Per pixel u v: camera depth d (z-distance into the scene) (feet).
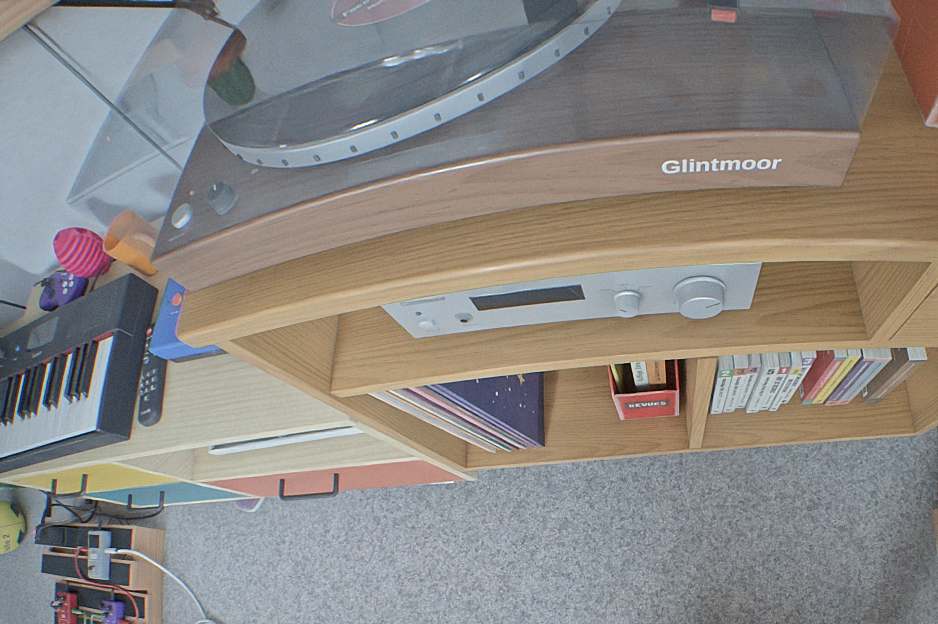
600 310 1.379
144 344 1.714
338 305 0.906
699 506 3.230
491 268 0.884
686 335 1.452
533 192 0.800
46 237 1.738
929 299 1.182
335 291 0.879
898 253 0.916
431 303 1.240
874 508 3.214
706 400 1.877
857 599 3.105
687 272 1.219
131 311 1.621
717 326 1.457
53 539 2.578
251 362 1.124
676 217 0.893
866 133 0.939
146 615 2.877
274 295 0.883
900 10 0.910
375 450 2.306
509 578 3.153
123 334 1.584
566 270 0.919
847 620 3.081
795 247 0.896
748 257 0.924
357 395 1.606
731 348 1.451
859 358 2.072
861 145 0.932
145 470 1.964
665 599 3.122
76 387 1.483
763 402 2.523
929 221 0.894
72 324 1.551
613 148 0.723
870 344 1.471
